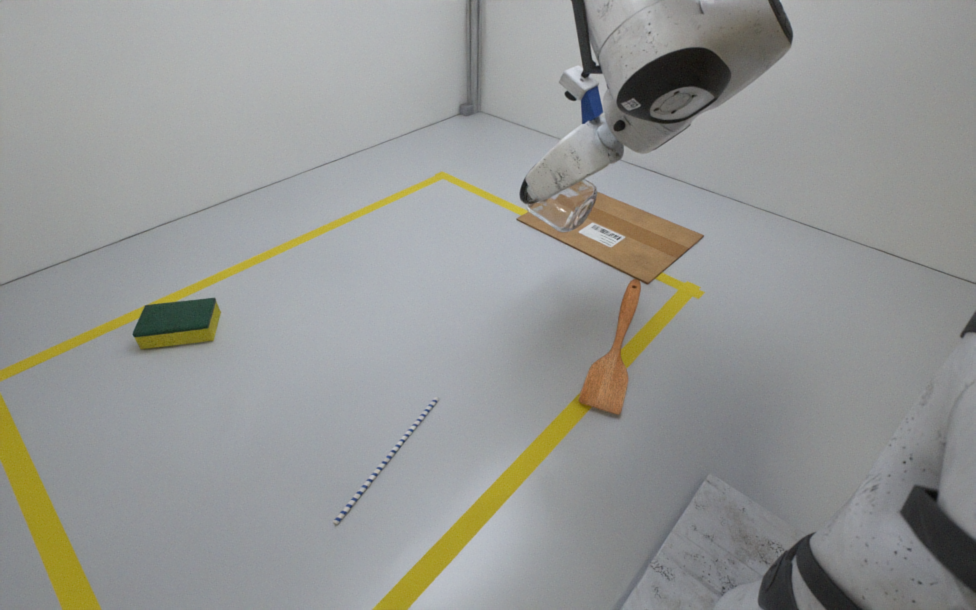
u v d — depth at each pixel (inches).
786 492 22.71
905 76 31.79
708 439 24.78
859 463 23.86
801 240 38.21
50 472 23.08
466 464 23.61
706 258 36.31
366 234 38.20
